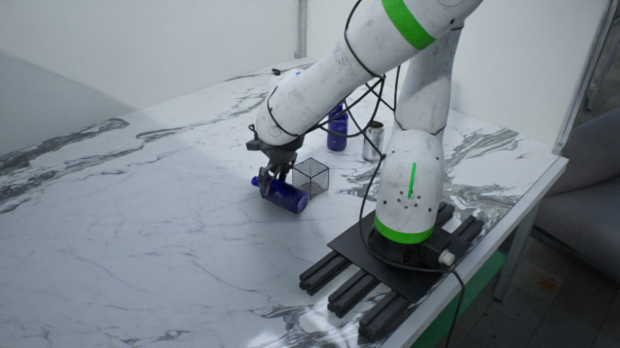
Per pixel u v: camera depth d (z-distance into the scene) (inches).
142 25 64.16
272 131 37.06
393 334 36.50
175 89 72.45
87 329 36.02
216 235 45.74
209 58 74.86
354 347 35.28
